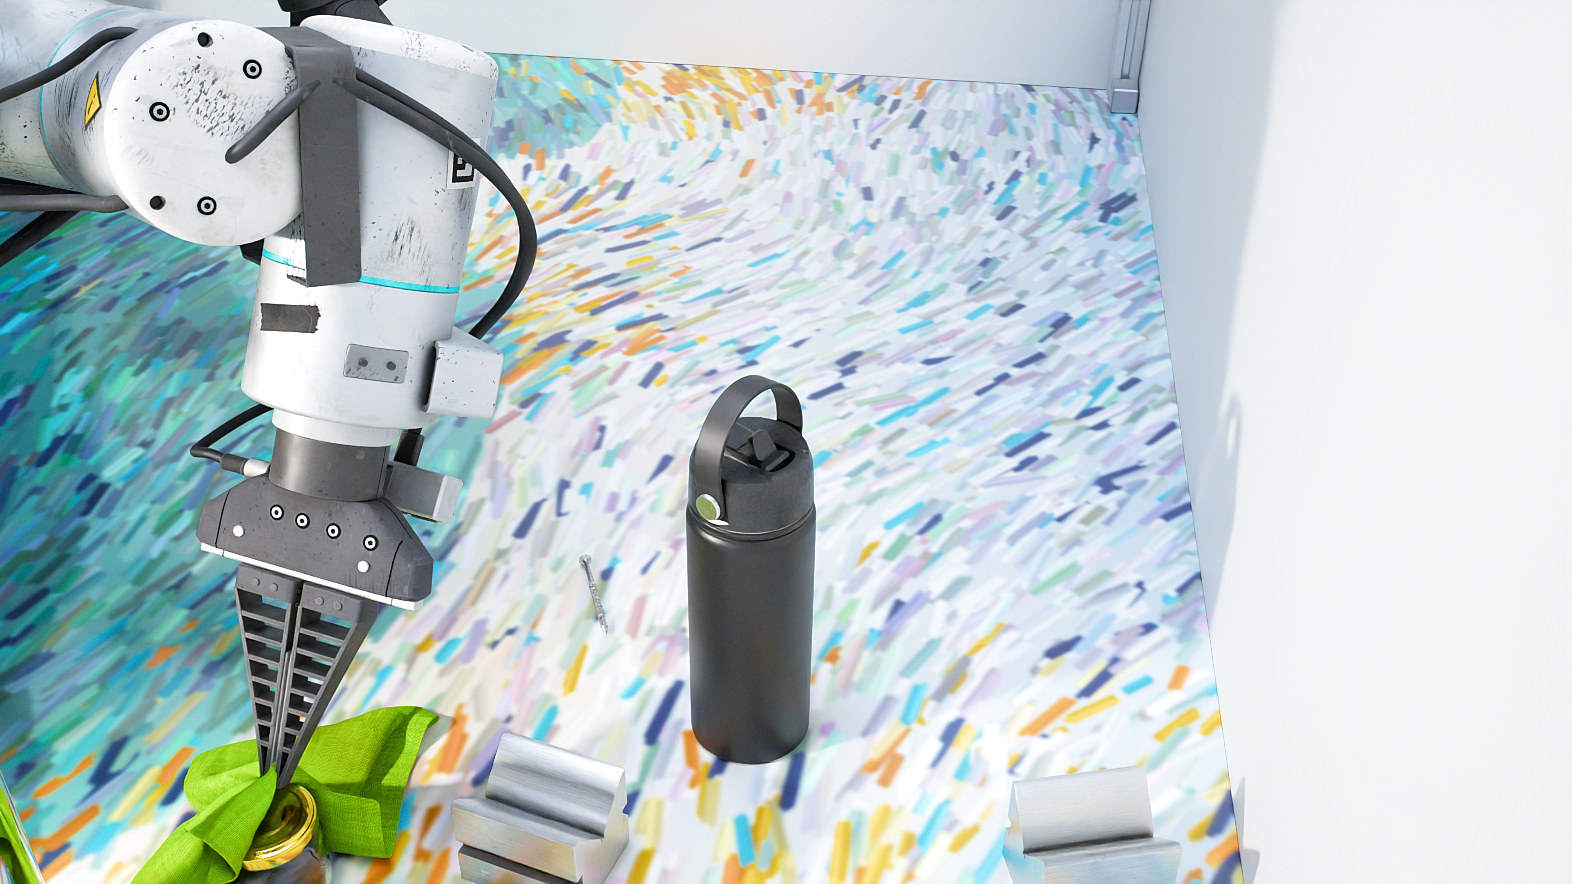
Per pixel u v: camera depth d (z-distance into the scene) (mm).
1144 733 1001
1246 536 979
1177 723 1008
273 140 733
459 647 1055
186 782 948
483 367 817
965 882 908
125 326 1363
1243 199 1077
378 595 834
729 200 1556
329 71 733
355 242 768
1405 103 714
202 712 1006
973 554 1137
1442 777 595
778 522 869
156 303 1393
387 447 834
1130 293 1425
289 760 856
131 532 1146
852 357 1338
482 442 1237
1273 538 905
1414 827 622
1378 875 662
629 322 1377
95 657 1044
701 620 922
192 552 1129
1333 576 770
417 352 801
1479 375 590
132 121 697
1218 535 1069
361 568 823
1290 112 952
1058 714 1013
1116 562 1131
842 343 1355
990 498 1188
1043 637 1069
